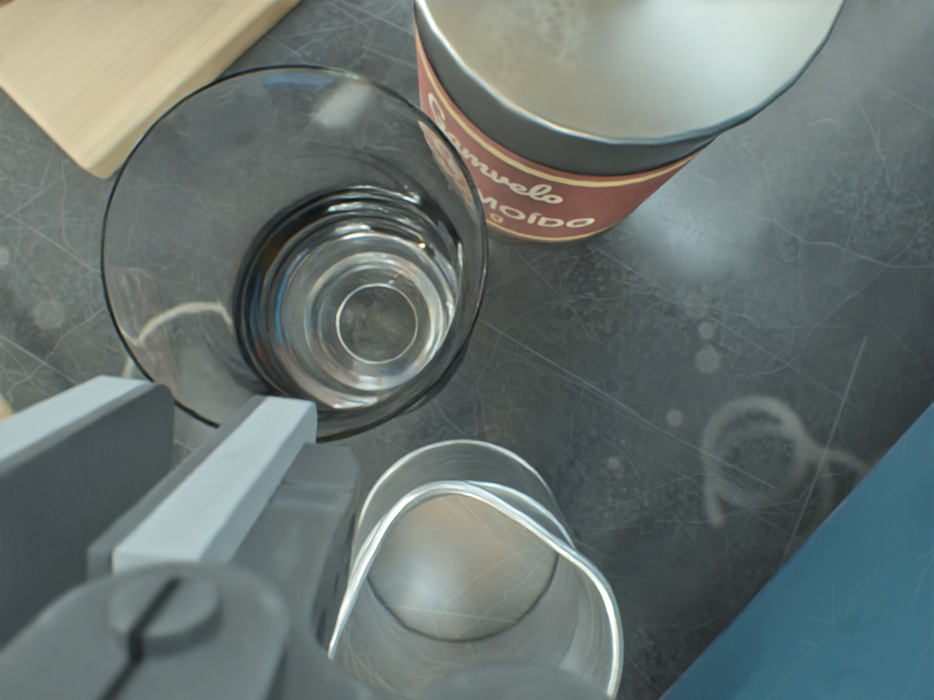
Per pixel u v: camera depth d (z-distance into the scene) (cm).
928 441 19.2
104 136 24.0
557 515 20.3
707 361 26.8
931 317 27.4
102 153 24.2
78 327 25.5
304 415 6.6
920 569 15.7
